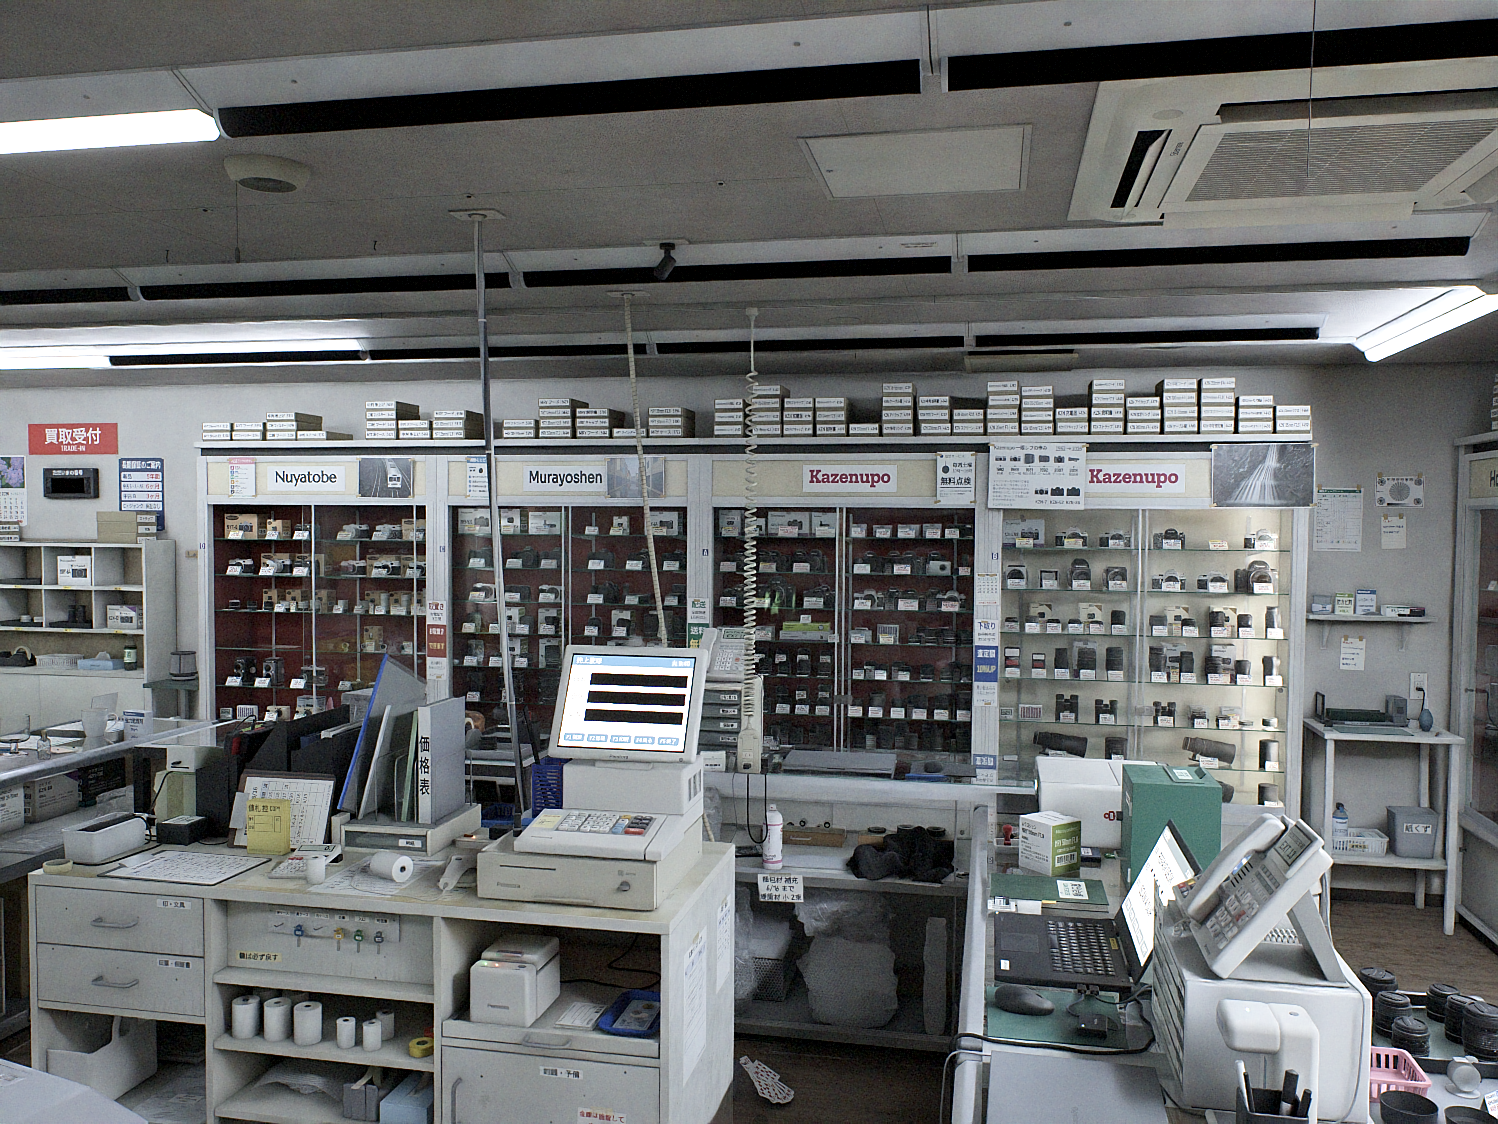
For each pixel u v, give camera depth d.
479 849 3.041
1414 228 2.881
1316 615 5.431
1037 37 1.754
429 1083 2.773
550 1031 2.569
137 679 6.574
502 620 3.031
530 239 3.179
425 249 3.306
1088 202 2.742
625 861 2.575
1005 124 2.236
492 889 2.628
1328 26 1.690
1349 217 2.677
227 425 6.157
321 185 2.679
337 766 3.095
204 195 2.770
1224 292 3.746
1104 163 2.399
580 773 2.817
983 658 5.432
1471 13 1.648
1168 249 3.031
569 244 3.233
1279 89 1.973
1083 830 3.090
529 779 4.111
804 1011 4.076
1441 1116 1.984
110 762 4.881
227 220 3.000
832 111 2.172
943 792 3.815
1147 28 1.721
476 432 6.035
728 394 6.095
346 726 3.218
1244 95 1.990
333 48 1.899
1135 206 2.683
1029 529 5.476
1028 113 2.175
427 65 1.916
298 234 3.142
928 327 4.460
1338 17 1.674
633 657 2.871
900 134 2.286
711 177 2.594
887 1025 3.968
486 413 2.955
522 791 3.127
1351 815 5.576
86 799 4.761
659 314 4.315
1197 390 5.279
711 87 1.883
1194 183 2.486
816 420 5.546
